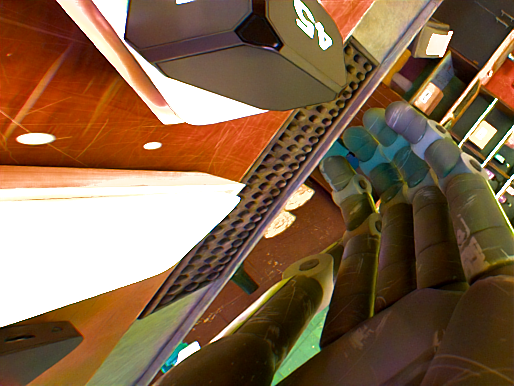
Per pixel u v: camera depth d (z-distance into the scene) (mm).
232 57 76
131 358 286
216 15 69
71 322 160
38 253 109
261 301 56
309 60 91
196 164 167
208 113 115
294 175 302
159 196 129
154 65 72
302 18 93
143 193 122
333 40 118
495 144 2236
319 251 1364
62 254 119
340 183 90
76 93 99
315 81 100
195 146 157
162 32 69
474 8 1709
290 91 104
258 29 72
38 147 100
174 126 139
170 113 109
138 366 311
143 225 145
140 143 130
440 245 52
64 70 93
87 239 124
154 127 131
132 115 119
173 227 156
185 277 255
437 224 58
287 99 111
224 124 164
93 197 106
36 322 147
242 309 874
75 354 189
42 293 110
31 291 108
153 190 126
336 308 58
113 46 81
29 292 107
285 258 1176
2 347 125
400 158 80
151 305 238
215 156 175
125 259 142
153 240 152
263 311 52
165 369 423
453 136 2143
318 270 70
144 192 122
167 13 71
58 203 94
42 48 85
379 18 253
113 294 181
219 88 91
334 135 317
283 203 322
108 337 206
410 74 2158
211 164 177
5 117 89
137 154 132
